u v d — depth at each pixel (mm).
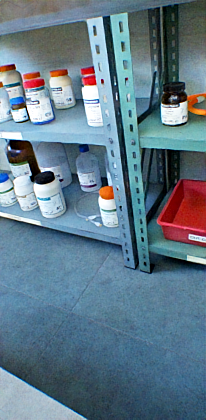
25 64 1232
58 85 1031
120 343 797
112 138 760
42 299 967
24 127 938
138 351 770
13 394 501
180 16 874
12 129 938
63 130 850
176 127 741
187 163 1140
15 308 949
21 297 986
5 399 496
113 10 67
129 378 714
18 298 984
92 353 783
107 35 631
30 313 924
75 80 1164
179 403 654
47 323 884
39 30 1114
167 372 714
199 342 768
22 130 911
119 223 928
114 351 779
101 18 603
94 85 777
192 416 630
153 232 975
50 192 1069
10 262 1148
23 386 510
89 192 1251
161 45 944
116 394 687
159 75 967
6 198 1232
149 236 960
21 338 851
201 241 868
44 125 924
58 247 1189
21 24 72
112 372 732
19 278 1065
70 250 1163
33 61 1205
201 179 1150
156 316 854
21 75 1274
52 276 1052
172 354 751
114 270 1037
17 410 479
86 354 782
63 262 1108
